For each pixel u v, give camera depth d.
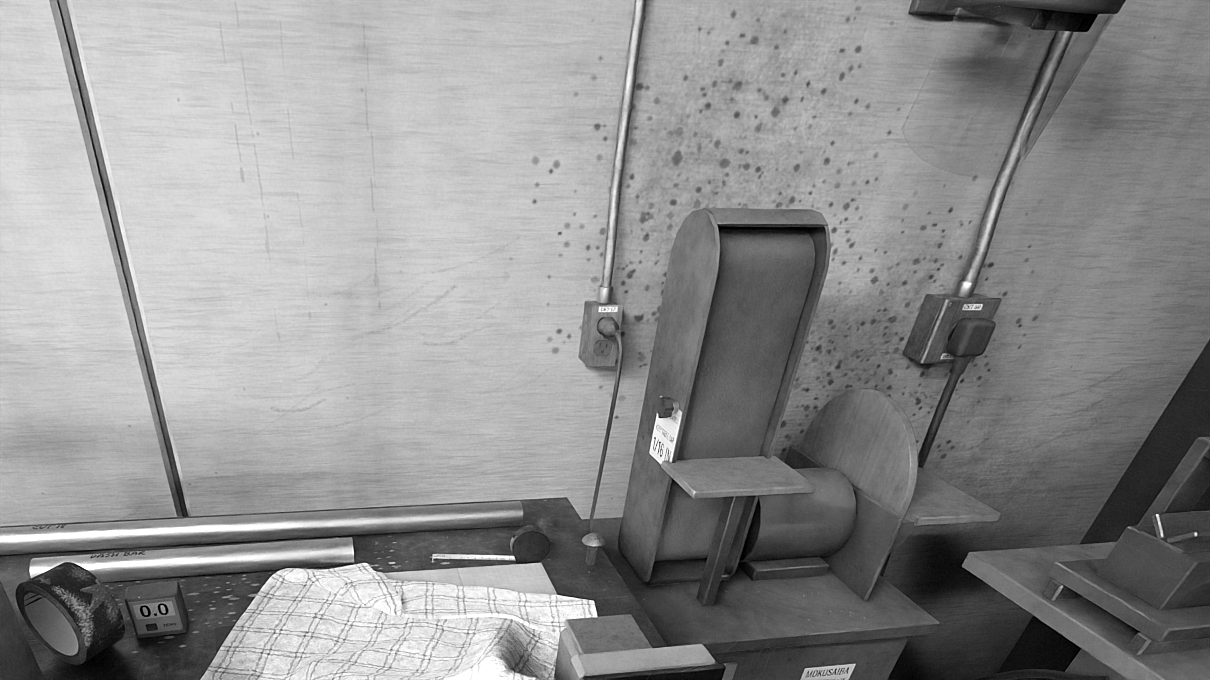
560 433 1.404
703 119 1.120
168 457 1.316
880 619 1.200
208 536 0.987
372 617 0.852
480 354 1.284
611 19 1.026
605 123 1.102
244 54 0.983
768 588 1.274
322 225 1.122
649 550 1.233
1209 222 1.361
